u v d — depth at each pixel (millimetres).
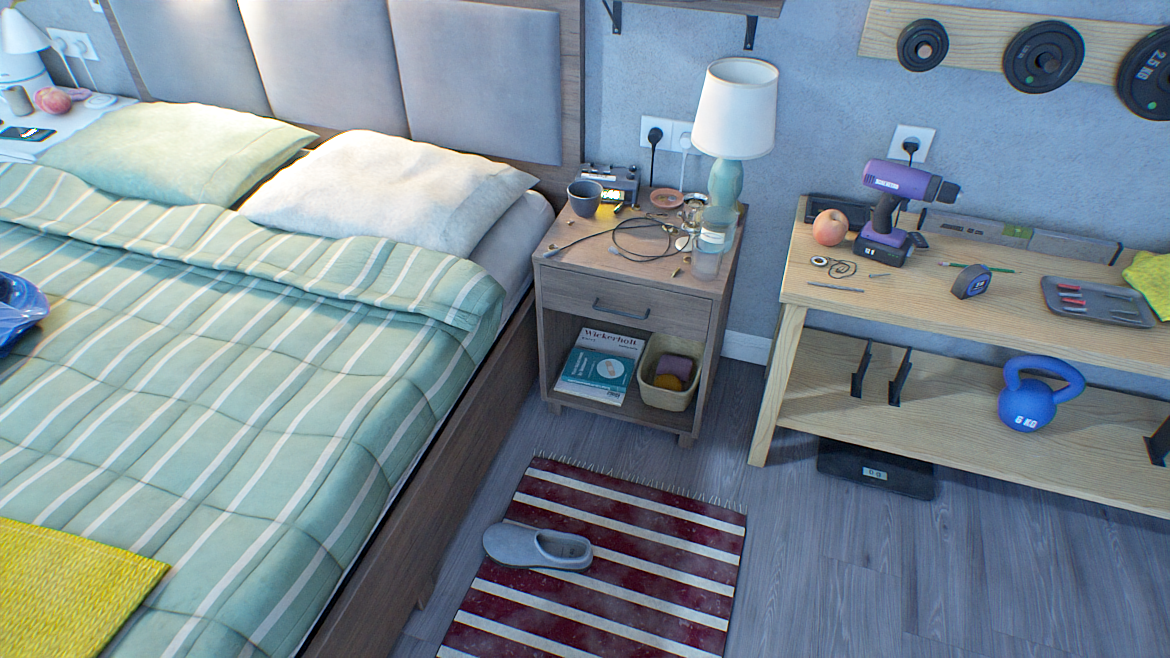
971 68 1507
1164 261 1523
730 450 1972
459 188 1712
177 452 1234
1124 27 1378
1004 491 1875
